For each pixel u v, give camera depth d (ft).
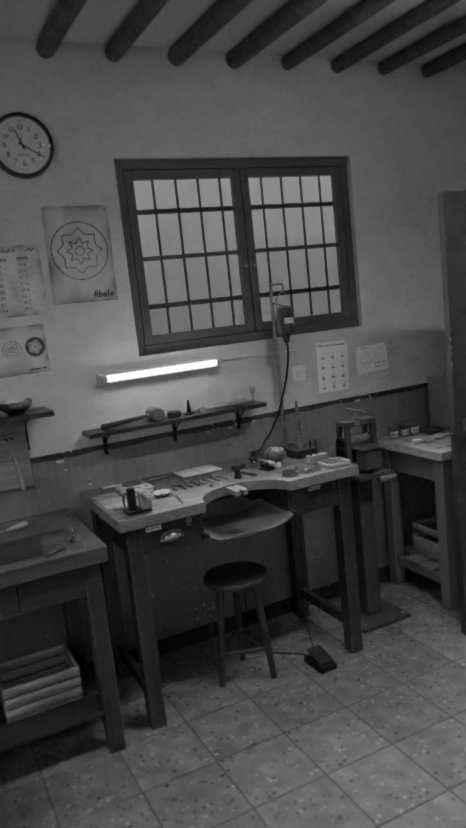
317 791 8.015
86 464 10.606
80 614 10.815
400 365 13.106
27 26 9.176
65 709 9.123
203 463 11.486
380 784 8.018
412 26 10.088
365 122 12.192
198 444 11.409
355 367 12.649
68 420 10.414
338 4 9.549
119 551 10.993
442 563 11.969
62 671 9.188
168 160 10.780
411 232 12.892
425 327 13.278
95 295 10.390
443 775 8.054
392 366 13.024
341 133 11.999
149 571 11.258
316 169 11.966
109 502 9.823
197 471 10.959
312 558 12.669
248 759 8.698
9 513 10.170
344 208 12.302
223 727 9.404
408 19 10.029
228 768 8.571
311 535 12.606
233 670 10.817
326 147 11.895
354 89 12.022
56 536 9.208
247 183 11.416
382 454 12.957
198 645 11.724
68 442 10.449
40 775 8.821
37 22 9.086
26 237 9.872
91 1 8.644
